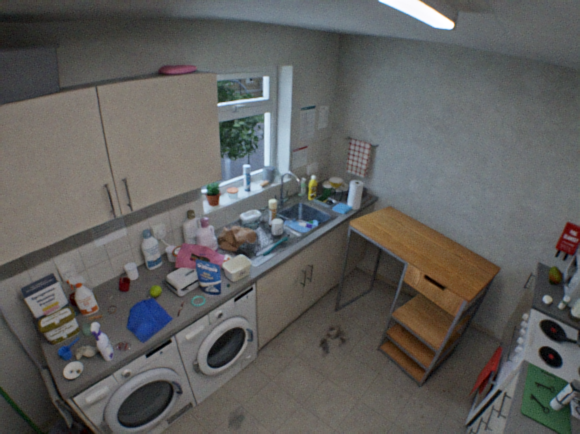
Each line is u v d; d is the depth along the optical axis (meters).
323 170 3.153
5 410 1.436
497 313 2.465
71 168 1.121
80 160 1.139
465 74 1.996
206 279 1.664
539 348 1.395
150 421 1.602
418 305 2.286
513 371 1.405
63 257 1.492
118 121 1.203
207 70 1.927
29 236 1.068
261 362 2.344
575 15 0.535
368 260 3.296
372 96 2.581
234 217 2.425
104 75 1.330
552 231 1.937
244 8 1.211
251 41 1.906
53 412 1.698
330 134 3.020
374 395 2.109
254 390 2.128
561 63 1.420
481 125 2.063
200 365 1.774
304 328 2.663
